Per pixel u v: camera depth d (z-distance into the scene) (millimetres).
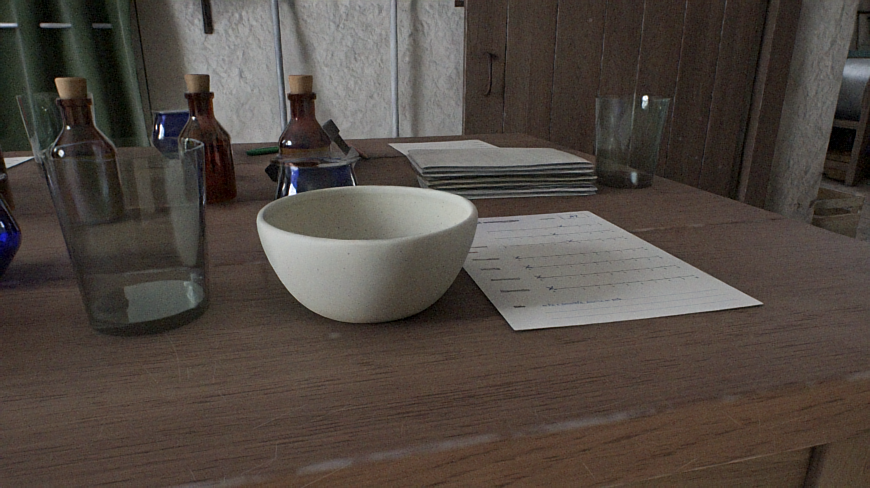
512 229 471
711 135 2314
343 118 2097
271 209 331
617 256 408
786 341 290
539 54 2063
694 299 337
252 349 283
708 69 2223
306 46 1992
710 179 2377
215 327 306
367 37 2032
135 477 198
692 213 519
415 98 2140
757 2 2181
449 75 2146
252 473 200
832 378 258
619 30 2099
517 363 270
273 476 200
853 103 4077
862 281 366
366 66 2062
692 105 2256
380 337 295
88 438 218
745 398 246
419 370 264
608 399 242
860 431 272
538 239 446
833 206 2730
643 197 576
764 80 2295
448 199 357
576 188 584
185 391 248
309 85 517
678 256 411
